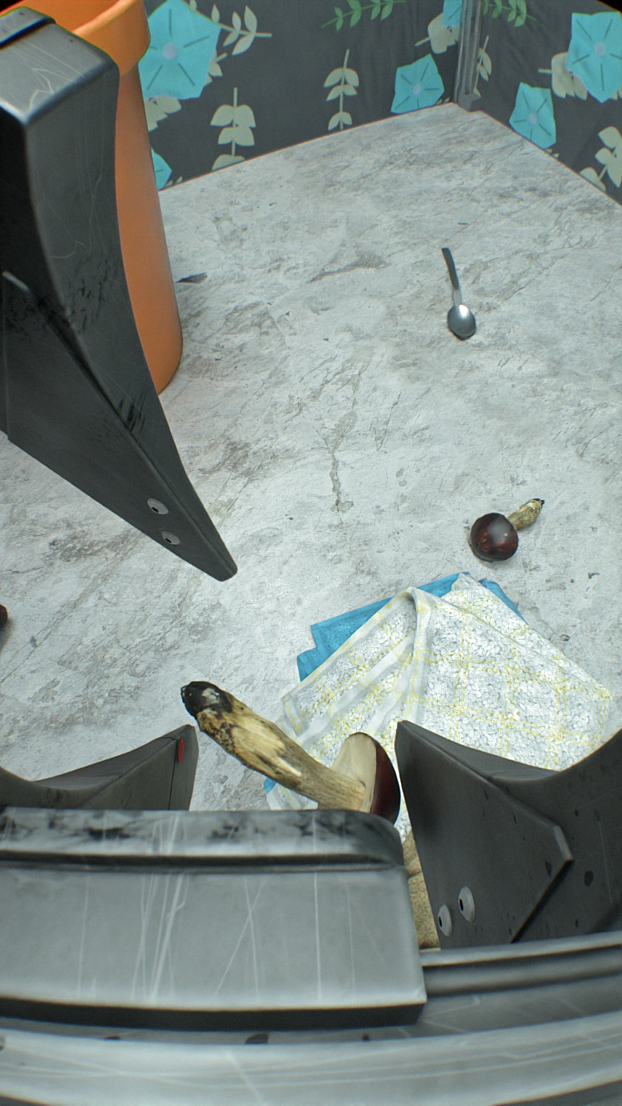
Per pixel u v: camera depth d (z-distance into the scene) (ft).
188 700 0.489
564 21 1.545
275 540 1.329
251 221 1.874
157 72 1.639
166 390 1.554
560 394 1.467
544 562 1.263
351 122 2.106
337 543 1.316
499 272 1.689
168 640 1.238
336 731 0.972
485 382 1.497
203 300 1.707
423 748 0.403
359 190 1.922
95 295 0.286
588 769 0.192
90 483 0.454
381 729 0.942
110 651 1.235
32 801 0.207
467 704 0.937
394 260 1.736
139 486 0.411
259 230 1.848
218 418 1.499
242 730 0.477
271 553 1.315
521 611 1.217
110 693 1.194
